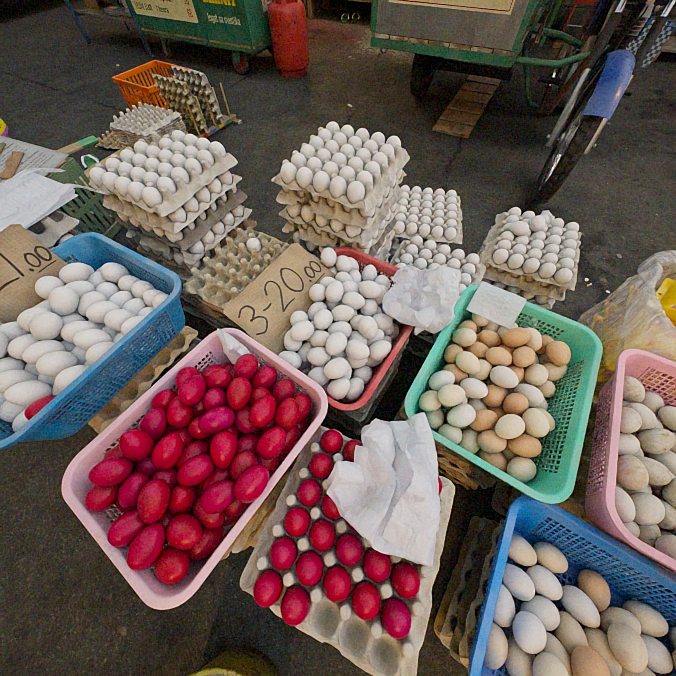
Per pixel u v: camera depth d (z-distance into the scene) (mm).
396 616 414
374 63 2688
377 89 2393
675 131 1961
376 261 802
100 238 668
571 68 1566
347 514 446
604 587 504
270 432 498
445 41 1539
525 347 644
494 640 459
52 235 675
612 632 458
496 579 452
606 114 1103
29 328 555
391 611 420
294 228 940
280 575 464
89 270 655
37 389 505
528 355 629
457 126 2002
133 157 773
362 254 816
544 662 429
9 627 745
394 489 469
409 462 456
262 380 577
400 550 435
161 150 783
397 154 793
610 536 513
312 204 797
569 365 672
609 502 454
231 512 476
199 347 610
